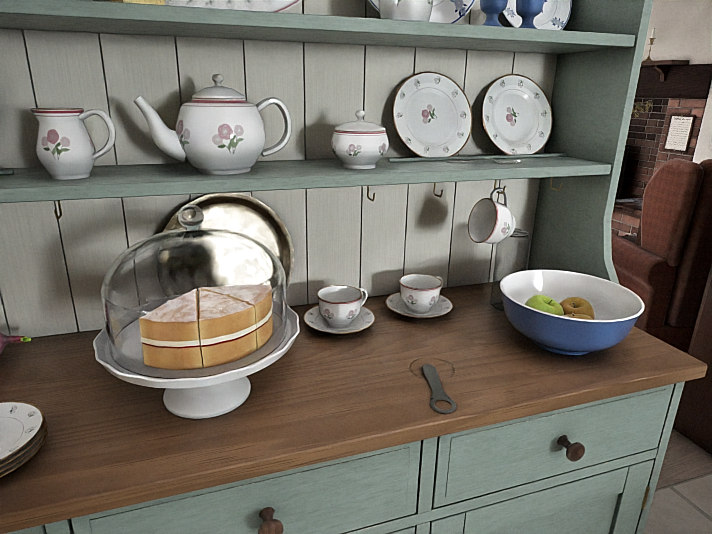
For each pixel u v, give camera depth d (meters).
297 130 0.957
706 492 1.794
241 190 0.762
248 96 0.909
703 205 2.220
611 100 0.965
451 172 0.868
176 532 0.643
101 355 0.654
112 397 0.749
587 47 0.929
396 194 1.068
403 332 0.965
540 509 0.878
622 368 0.850
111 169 0.825
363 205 1.052
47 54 0.793
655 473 0.957
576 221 1.082
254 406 0.733
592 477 0.898
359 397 0.758
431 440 0.739
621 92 0.942
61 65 0.803
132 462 0.620
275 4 0.821
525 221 1.202
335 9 0.910
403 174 0.840
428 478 0.763
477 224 1.002
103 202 0.888
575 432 0.839
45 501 0.560
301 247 1.037
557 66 1.092
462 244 1.164
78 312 0.934
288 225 1.012
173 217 0.906
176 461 0.623
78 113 0.717
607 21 0.957
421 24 0.769
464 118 1.026
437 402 0.749
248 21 0.691
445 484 0.779
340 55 0.939
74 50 0.802
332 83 0.950
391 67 0.977
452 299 1.123
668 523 1.661
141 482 0.589
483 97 1.061
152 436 0.667
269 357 0.647
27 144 0.823
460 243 1.161
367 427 0.691
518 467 0.820
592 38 0.874
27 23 0.699
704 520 1.676
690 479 1.856
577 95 1.046
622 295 0.936
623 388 0.812
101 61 0.820
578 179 1.065
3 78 0.784
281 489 0.676
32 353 0.869
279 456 0.637
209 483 0.613
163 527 0.635
